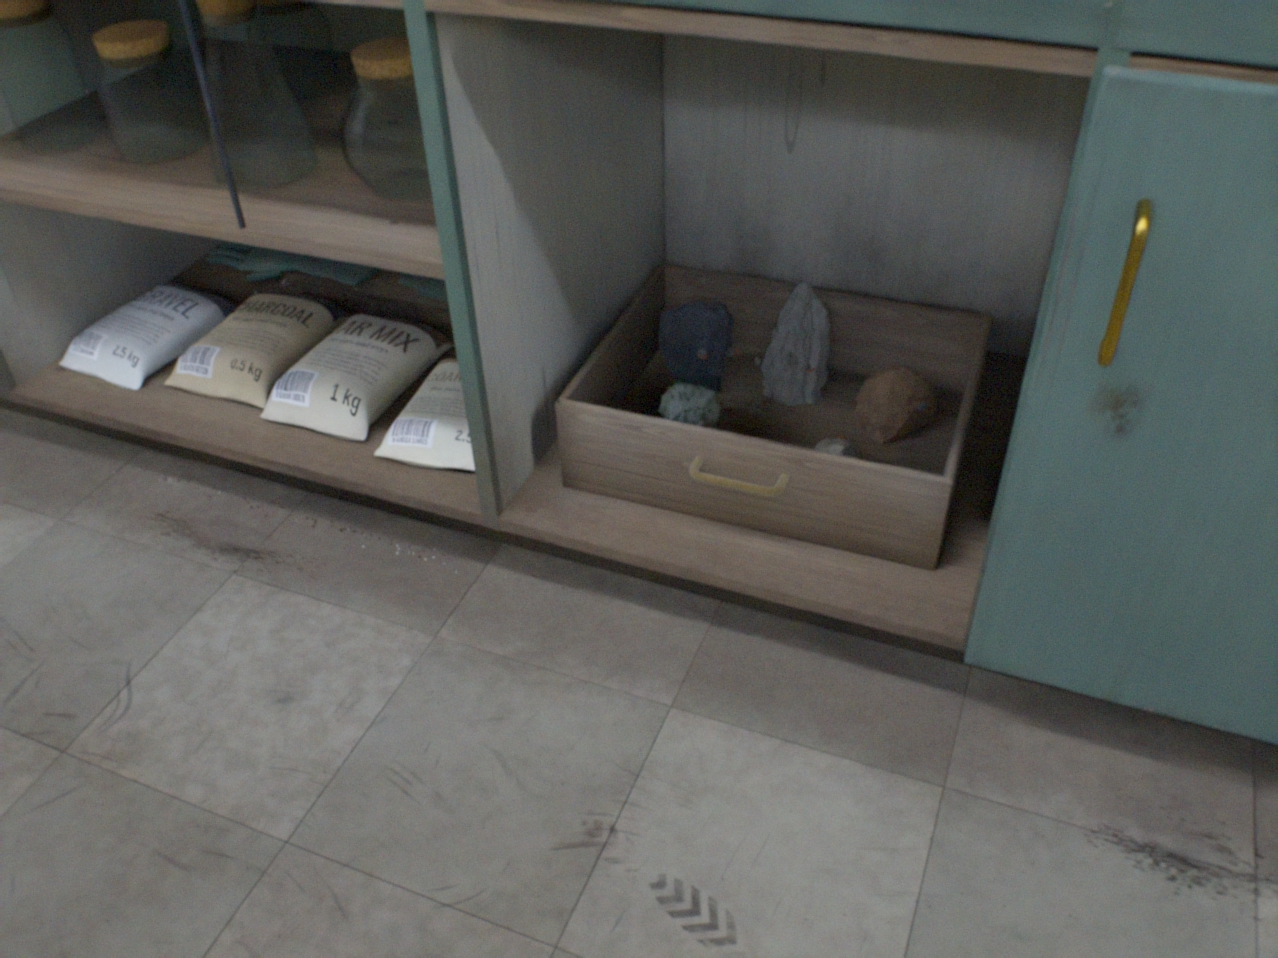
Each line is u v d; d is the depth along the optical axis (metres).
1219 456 0.889
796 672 1.263
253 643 1.321
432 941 1.021
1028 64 0.786
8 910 1.053
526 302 1.265
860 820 1.108
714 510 1.292
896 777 1.147
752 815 1.117
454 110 1.028
